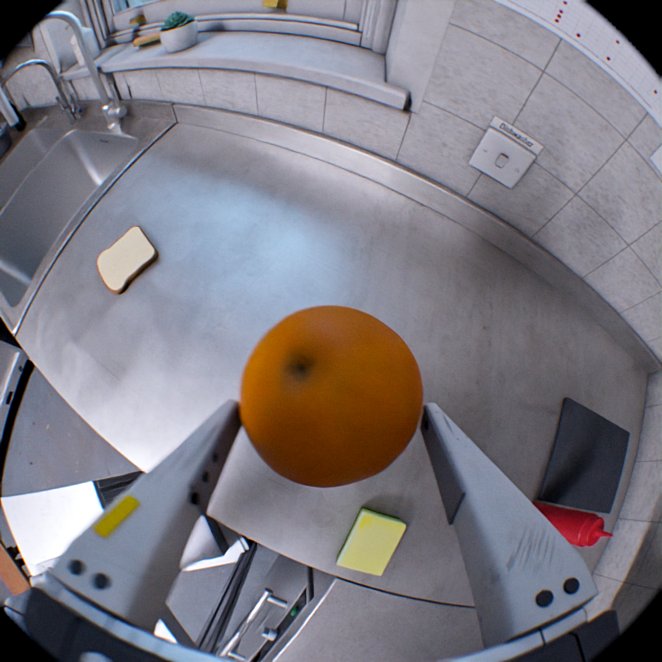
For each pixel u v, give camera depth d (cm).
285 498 39.2
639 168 20.7
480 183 44.4
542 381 46.4
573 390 46.4
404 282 49.6
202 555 87.1
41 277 45.2
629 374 48.5
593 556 35.4
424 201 53.8
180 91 50.1
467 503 6.6
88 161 75.5
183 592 99.2
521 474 41.6
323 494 39.7
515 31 17.2
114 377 41.9
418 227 53.1
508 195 43.0
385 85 34.5
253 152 56.3
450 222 54.2
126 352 43.2
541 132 29.0
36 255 74.1
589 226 36.4
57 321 43.4
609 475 40.4
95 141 63.6
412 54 28.8
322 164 56.1
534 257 49.6
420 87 33.7
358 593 35.1
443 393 44.8
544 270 50.6
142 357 43.2
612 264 38.4
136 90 51.6
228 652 41.4
